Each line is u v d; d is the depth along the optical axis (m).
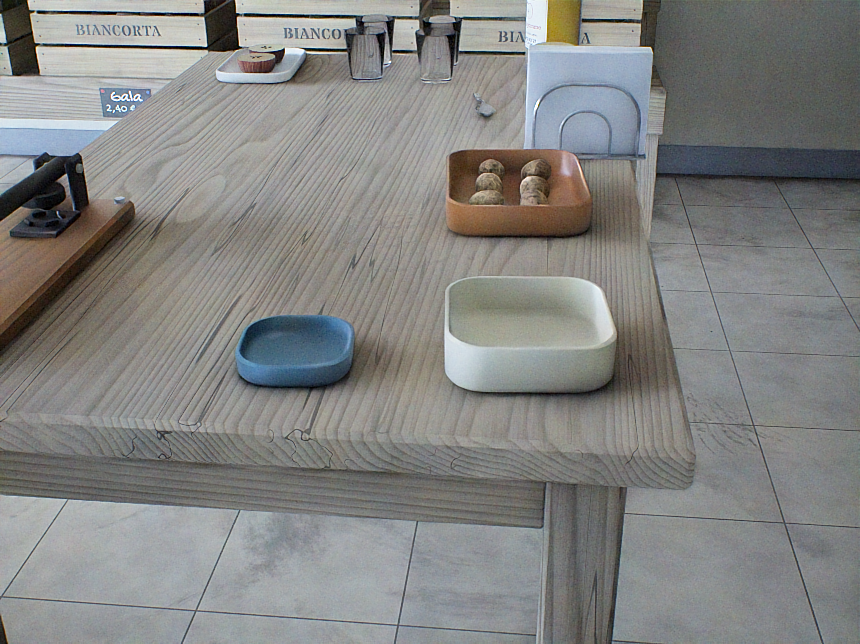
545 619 0.850
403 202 1.163
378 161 1.293
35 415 0.770
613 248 1.042
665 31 3.448
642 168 2.942
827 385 2.343
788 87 3.485
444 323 0.897
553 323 0.885
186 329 0.890
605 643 0.855
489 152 1.219
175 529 1.897
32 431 0.772
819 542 1.854
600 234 1.075
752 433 2.170
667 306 2.707
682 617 1.688
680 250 3.037
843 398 2.292
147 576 1.783
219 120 1.459
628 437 0.737
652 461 0.726
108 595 1.742
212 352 0.853
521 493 0.822
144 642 1.645
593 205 1.151
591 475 0.737
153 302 0.937
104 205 1.102
